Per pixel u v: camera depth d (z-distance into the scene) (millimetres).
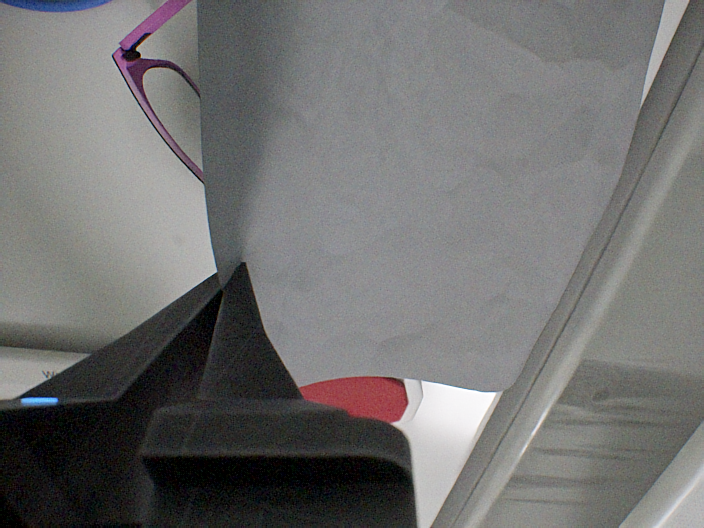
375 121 148
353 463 51
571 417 302
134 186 218
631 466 330
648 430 314
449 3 142
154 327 93
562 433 309
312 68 119
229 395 75
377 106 145
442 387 284
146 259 236
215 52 91
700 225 245
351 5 120
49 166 211
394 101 149
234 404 63
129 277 240
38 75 193
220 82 95
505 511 343
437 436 302
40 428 57
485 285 212
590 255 283
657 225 244
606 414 304
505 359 237
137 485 79
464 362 236
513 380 253
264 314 160
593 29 163
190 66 196
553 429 306
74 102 199
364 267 188
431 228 189
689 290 264
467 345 230
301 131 126
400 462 52
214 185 101
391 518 51
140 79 163
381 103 146
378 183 164
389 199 172
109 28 187
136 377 78
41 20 184
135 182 218
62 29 186
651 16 167
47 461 58
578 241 208
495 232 198
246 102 104
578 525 358
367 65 134
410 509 52
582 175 192
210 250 236
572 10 158
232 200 110
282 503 51
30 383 249
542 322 230
